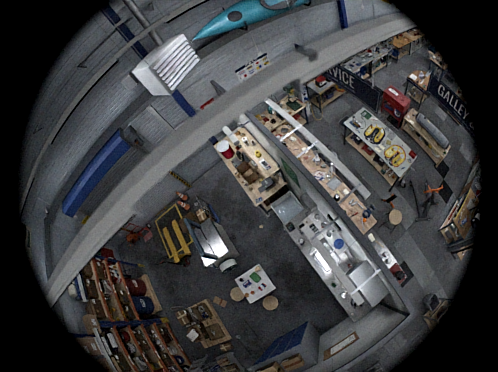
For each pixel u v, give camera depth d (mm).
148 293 5218
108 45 2308
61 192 3440
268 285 3839
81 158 3506
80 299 3022
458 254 2737
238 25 2876
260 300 4432
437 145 3705
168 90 2663
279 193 4935
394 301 2008
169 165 654
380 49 5053
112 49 2428
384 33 640
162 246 5804
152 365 3237
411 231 3816
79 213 4370
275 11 2860
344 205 3802
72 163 3404
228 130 3452
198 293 4932
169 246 5625
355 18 4221
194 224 4455
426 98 4749
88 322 2575
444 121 4256
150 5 2164
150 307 4839
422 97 4235
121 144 3578
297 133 5795
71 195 3550
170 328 4720
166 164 644
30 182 1873
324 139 5460
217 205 5730
